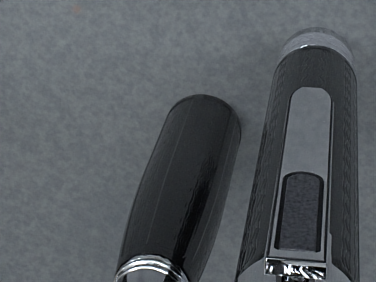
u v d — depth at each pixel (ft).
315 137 0.395
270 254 0.316
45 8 0.565
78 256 0.609
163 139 0.526
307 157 0.378
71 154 0.590
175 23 0.559
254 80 0.563
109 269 0.609
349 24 0.547
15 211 0.605
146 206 0.458
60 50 0.571
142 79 0.571
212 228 0.465
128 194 0.593
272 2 0.548
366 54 0.551
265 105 0.566
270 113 0.463
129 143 0.583
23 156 0.594
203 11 0.555
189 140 0.513
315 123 0.408
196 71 0.565
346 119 0.451
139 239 0.435
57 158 0.591
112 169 0.589
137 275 0.413
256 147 0.574
